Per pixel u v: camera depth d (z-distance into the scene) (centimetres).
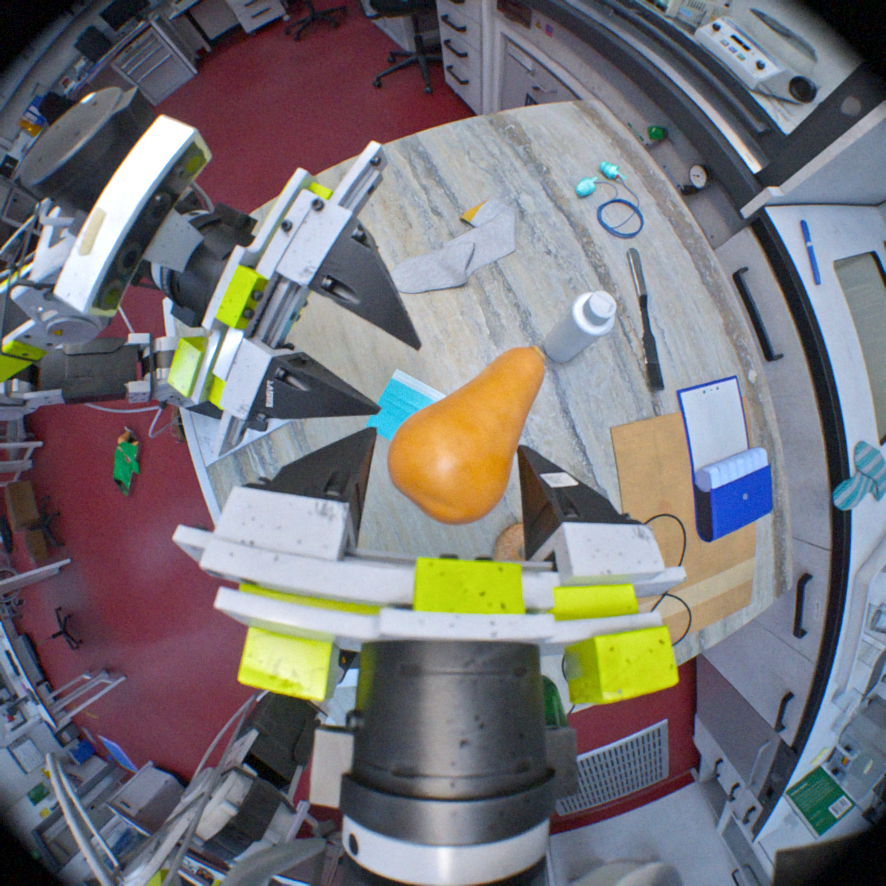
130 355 27.4
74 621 172.0
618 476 43.6
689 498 42.4
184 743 161.9
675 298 41.4
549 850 106.2
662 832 85.6
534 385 17.6
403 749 5.3
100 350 23.9
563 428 44.5
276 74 124.6
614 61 32.2
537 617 7.3
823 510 37.5
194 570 142.7
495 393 16.5
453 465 14.3
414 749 5.2
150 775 153.2
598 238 42.2
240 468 49.9
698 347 41.5
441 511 15.5
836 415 30.0
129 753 187.8
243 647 142.2
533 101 73.7
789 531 40.3
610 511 11.9
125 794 113.7
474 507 15.3
